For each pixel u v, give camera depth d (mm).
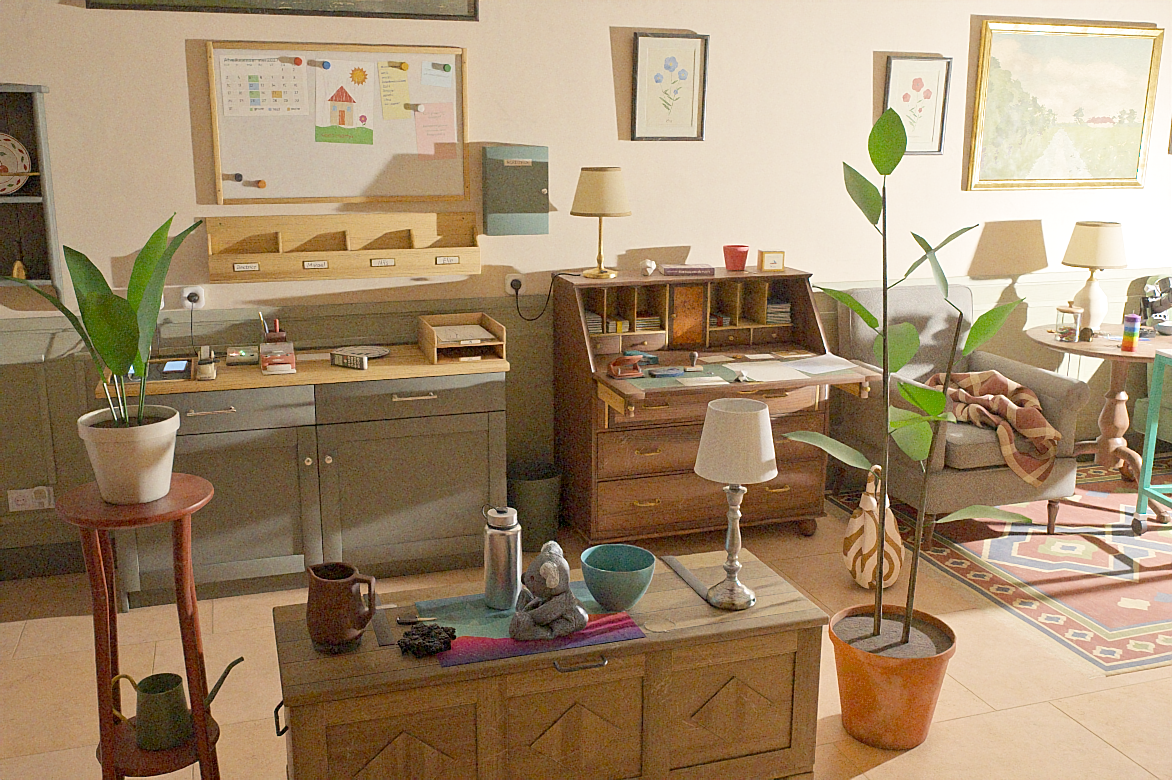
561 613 2514
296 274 4066
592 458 4119
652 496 4228
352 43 4033
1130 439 5617
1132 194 5306
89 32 3756
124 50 3802
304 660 2412
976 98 4890
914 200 4929
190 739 2424
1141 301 4663
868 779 2846
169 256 2171
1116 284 5394
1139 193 5318
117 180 3884
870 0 4649
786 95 4622
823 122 4704
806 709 2702
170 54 3850
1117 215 5305
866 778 2849
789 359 4273
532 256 4425
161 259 2155
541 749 2490
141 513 2194
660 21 4382
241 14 3895
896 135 2676
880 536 2973
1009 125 4975
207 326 4088
